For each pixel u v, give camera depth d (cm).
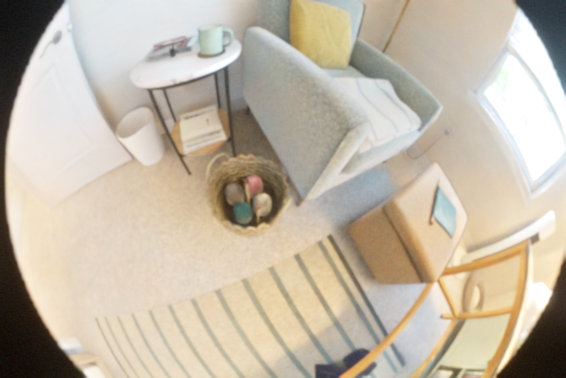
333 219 86.8
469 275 78.6
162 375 26.7
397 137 63.6
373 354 35.9
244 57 70.8
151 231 65.4
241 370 41.7
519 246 16.8
